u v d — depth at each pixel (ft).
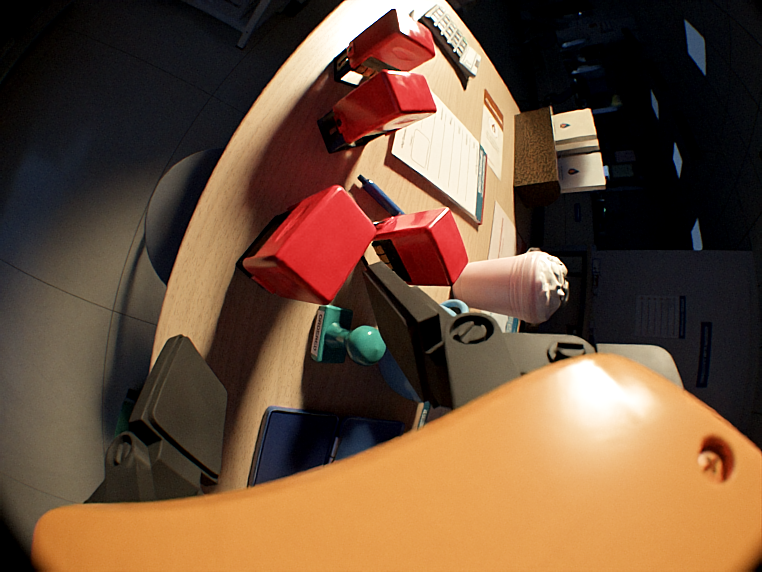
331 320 0.723
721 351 3.880
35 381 0.853
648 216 16.113
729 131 3.445
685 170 9.128
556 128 1.775
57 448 0.857
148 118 1.758
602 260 7.737
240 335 0.592
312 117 0.711
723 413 3.172
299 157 0.693
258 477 0.557
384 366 0.841
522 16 12.011
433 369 0.185
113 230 1.668
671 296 5.649
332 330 0.705
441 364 0.175
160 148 1.934
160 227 1.088
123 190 1.704
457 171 1.237
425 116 0.660
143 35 1.357
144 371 1.882
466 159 1.305
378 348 0.617
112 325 1.665
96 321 1.532
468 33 1.529
